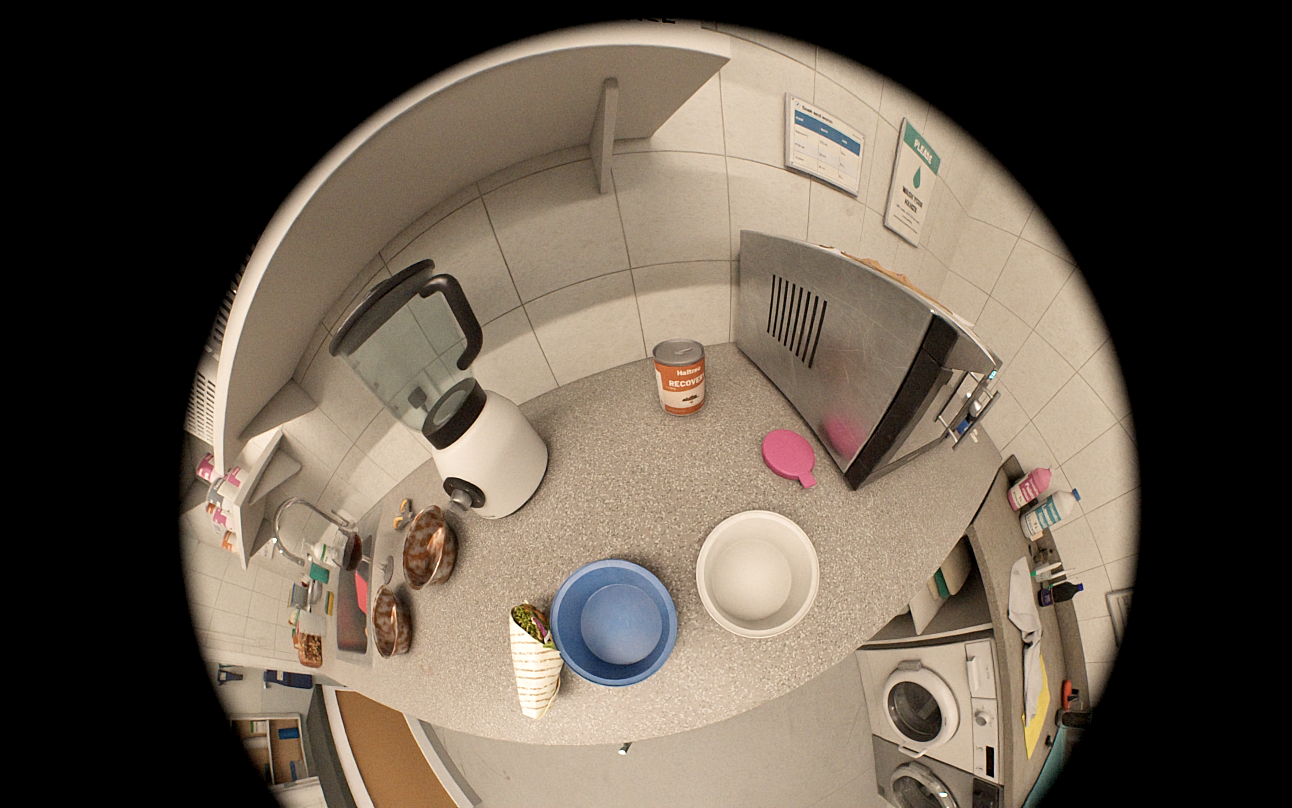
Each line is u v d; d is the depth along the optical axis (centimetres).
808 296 21.7
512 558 32.8
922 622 47.6
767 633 21.7
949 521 25.3
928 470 30.7
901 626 64.1
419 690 22.2
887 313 12.3
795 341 29.7
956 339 6.3
